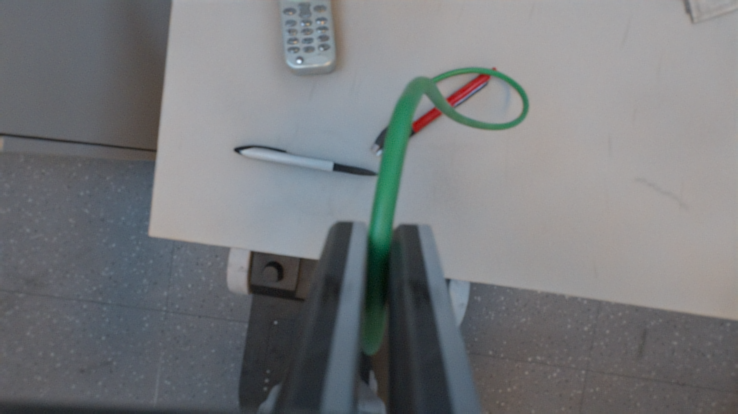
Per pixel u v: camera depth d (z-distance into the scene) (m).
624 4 0.391
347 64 0.394
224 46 0.392
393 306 0.070
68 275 1.157
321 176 0.402
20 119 0.437
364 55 0.393
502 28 0.392
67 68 0.491
